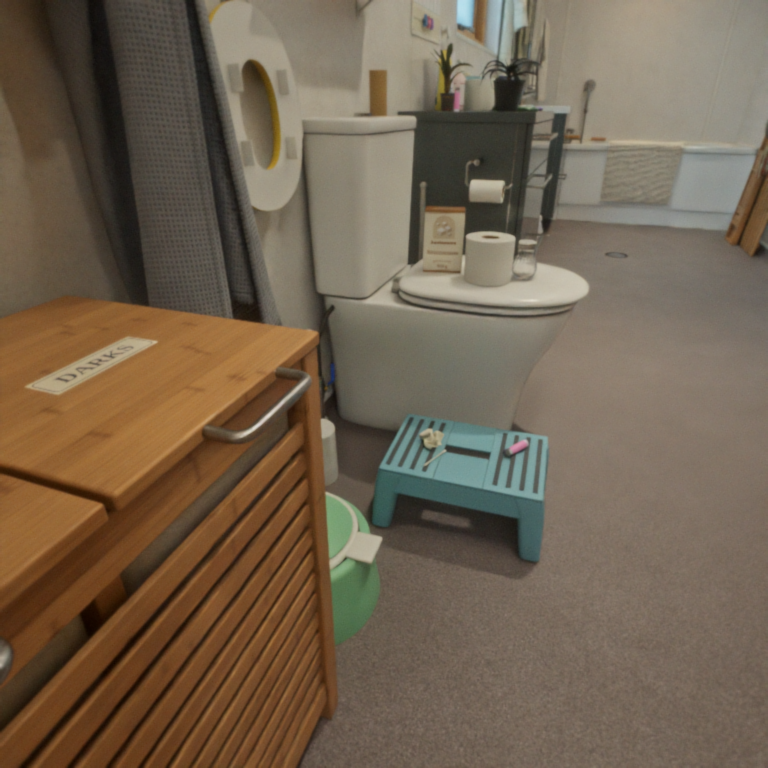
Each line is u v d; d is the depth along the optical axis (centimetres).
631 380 176.9
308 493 58.8
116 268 74.9
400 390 140.0
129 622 34.6
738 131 421.4
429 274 129.0
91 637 35.8
